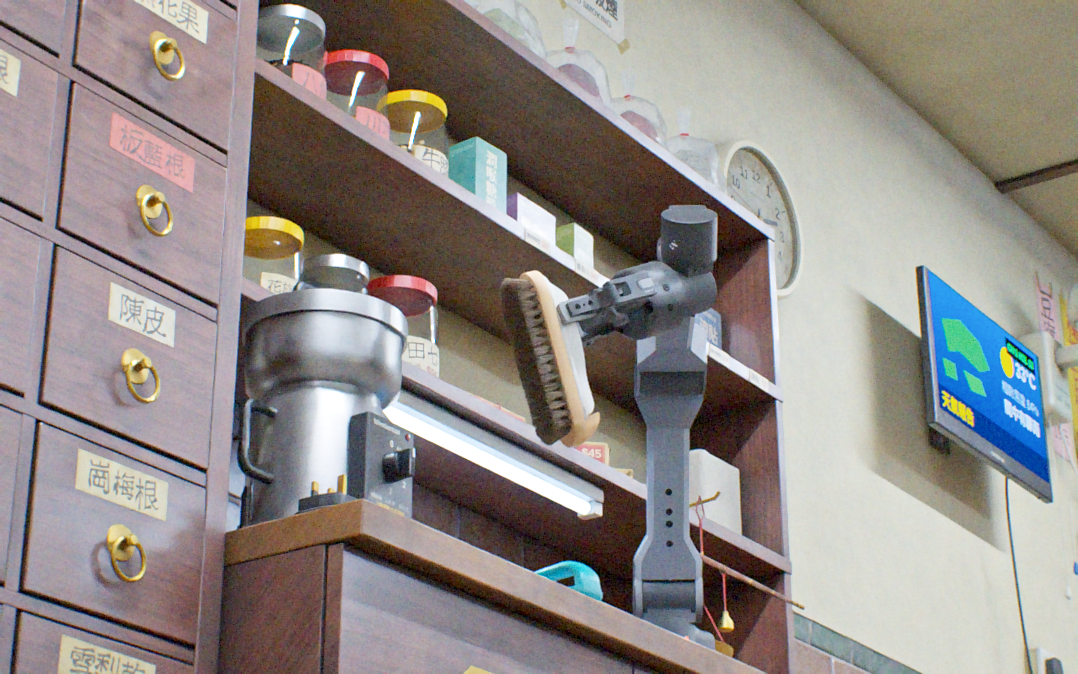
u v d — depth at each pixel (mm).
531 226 3091
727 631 3035
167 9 2115
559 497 2886
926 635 4195
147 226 1996
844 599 3940
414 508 2935
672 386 2595
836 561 3951
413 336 2764
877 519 4138
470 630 2055
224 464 2028
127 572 1887
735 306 3522
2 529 1781
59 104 1964
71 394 1883
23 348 1849
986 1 4408
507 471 2798
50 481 1838
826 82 4442
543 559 3163
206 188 2099
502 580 2079
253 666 1938
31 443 1836
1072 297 4934
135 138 2031
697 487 3287
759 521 3355
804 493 3910
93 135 1985
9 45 1924
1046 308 5202
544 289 2154
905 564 4194
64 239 1926
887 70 4652
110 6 2048
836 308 4216
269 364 2185
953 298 4384
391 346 2223
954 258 4793
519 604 2108
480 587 2058
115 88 2029
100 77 2013
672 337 2526
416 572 2008
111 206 1982
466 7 2928
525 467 2825
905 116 4756
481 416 2724
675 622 2637
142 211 1995
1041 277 5233
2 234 1861
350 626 1910
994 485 4666
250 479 2162
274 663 1924
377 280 2804
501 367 3194
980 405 4365
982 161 5021
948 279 4734
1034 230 5273
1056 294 5293
